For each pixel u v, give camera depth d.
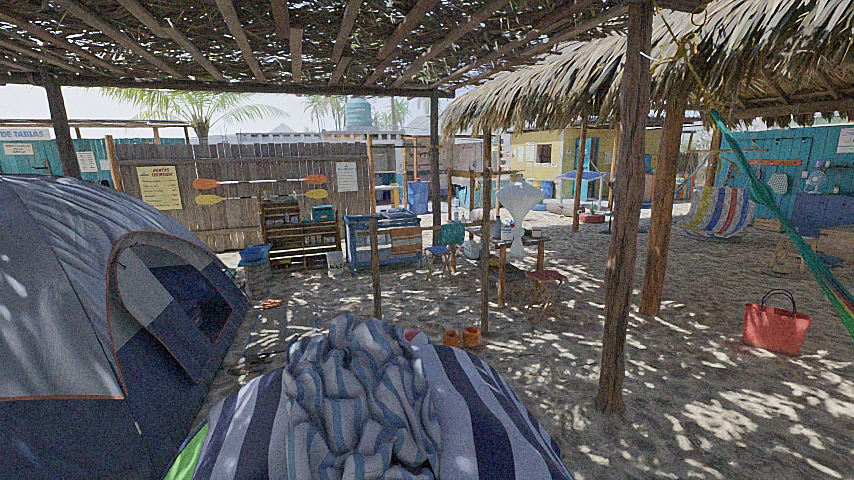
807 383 2.651
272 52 3.250
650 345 3.204
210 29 2.665
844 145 6.535
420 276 5.114
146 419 2.022
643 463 2.007
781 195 7.465
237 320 3.727
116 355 2.090
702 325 3.537
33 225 2.033
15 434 1.797
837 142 6.623
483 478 0.765
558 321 3.692
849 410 2.376
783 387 2.609
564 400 2.519
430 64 3.850
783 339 2.995
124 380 2.019
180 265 3.758
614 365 2.308
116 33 2.615
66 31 2.673
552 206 9.940
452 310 3.991
